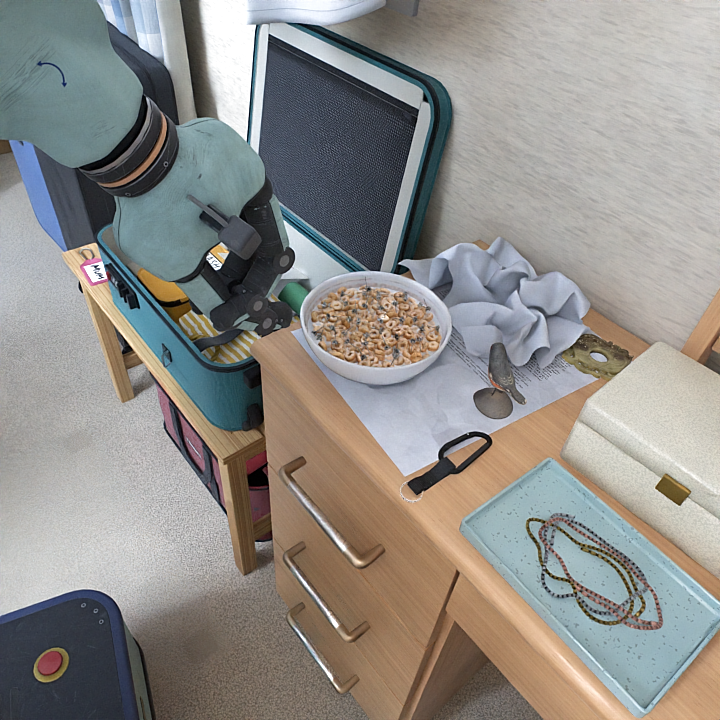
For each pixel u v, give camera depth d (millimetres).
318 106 1000
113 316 1135
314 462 713
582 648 447
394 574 664
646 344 734
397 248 952
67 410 1534
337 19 719
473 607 550
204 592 1219
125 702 836
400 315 663
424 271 774
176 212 372
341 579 815
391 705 876
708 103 590
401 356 613
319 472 714
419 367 597
